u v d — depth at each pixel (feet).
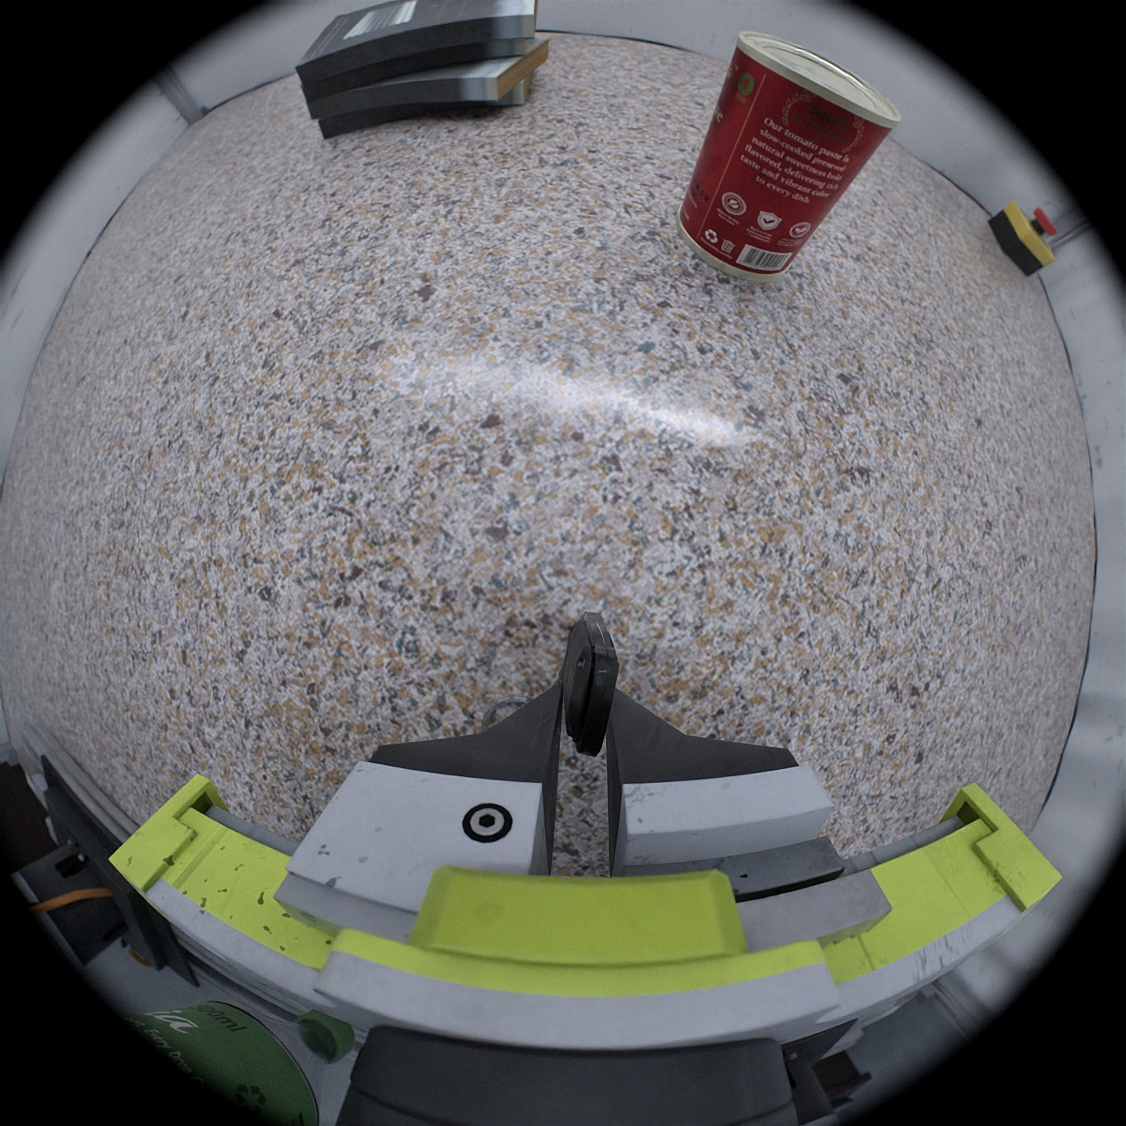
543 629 0.493
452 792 0.188
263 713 0.487
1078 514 0.506
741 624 0.494
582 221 0.509
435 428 0.498
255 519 0.494
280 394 0.499
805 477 0.500
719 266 0.500
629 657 0.493
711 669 0.493
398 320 0.502
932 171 0.538
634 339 0.503
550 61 0.530
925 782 0.488
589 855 0.485
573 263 0.506
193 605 0.490
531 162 0.513
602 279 0.505
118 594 0.489
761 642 0.494
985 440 0.506
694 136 0.519
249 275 0.506
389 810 0.169
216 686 0.487
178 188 0.520
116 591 0.489
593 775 0.489
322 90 0.361
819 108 0.167
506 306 0.503
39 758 0.374
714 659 0.493
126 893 0.308
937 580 0.497
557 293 0.504
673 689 0.492
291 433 0.498
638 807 0.176
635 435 0.499
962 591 0.497
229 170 0.519
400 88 0.404
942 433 0.504
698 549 0.496
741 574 0.496
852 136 0.182
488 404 0.499
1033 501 0.504
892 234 0.518
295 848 0.170
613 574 0.495
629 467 0.498
